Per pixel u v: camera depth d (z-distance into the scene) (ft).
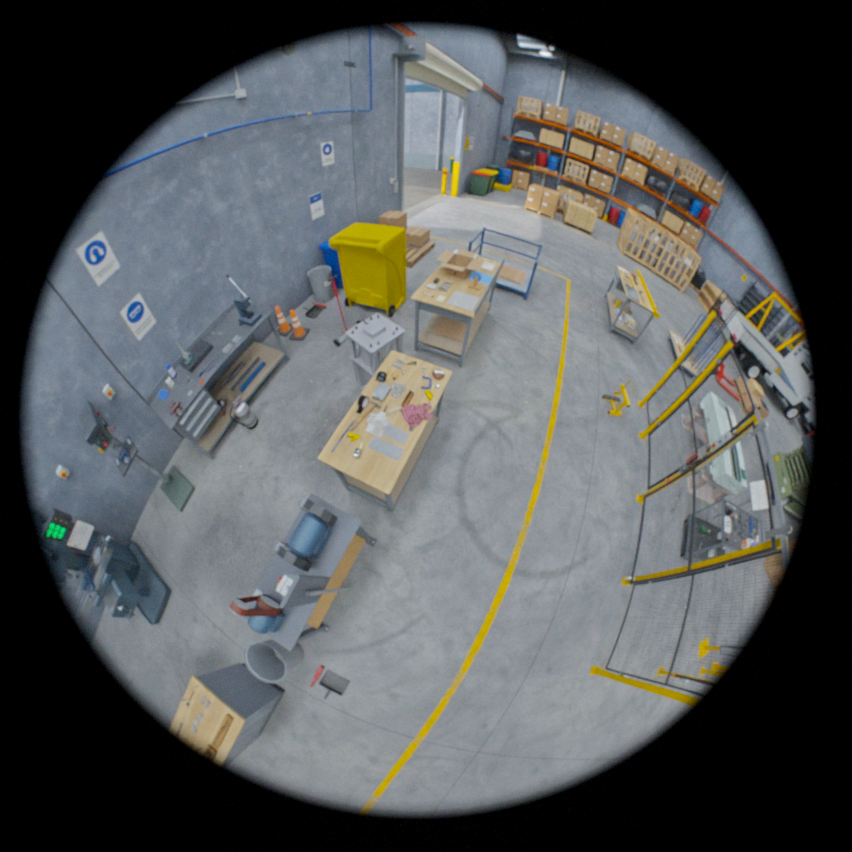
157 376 7.493
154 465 8.271
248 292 10.441
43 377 2.657
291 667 5.016
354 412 7.366
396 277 12.363
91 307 3.690
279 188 8.540
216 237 7.330
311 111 6.478
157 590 5.929
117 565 4.784
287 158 7.671
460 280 10.580
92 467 4.992
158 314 6.548
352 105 7.833
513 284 14.932
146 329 6.268
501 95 20.675
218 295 8.947
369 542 8.117
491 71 14.429
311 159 8.816
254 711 3.375
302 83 4.834
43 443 2.892
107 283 3.929
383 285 11.888
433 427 9.841
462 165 23.903
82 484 4.518
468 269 10.588
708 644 4.599
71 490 4.008
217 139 4.320
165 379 7.786
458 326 12.343
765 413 10.186
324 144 8.700
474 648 6.509
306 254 12.665
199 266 7.344
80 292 3.108
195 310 8.170
